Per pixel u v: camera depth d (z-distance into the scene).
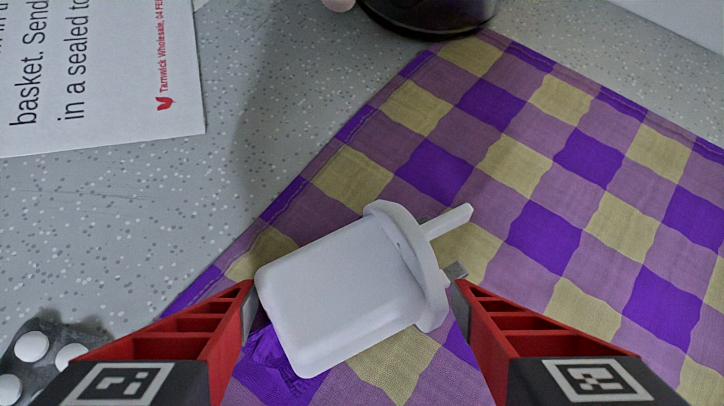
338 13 0.302
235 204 0.228
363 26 0.298
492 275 0.221
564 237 0.235
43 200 0.219
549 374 0.123
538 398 0.114
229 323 0.153
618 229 0.241
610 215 0.244
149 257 0.211
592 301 0.220
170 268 0.209
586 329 0.213
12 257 0.204
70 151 0.233
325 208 0.230
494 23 0.312
